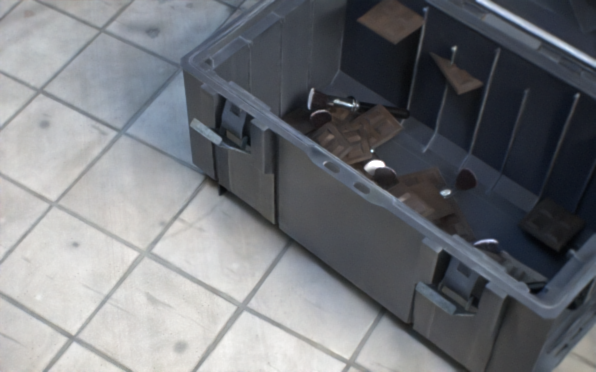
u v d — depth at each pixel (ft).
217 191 4.730
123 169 4.825
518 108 4.299
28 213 4.686
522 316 3.541
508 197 4.597
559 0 4.171
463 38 4.290
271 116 3.956
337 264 4.292
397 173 4.700
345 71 4.990
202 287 4.426
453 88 4.512
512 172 4.556
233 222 4.624
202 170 4.674
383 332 4.268
